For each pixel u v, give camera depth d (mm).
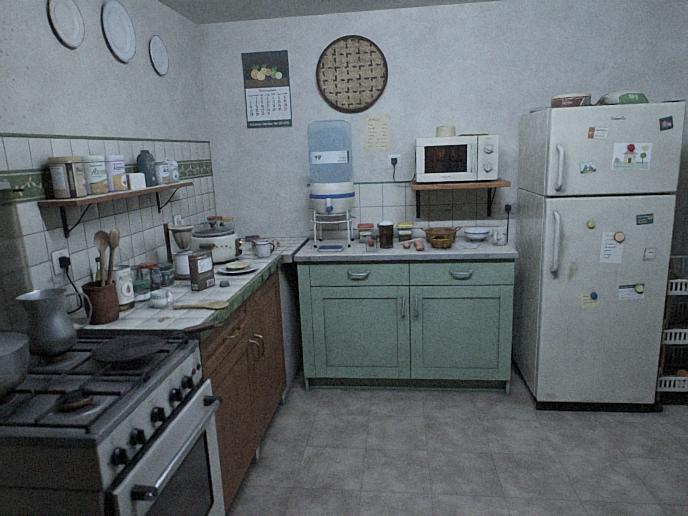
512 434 2458
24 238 1609
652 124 2247
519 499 2007
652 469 2154
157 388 1312
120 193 1907
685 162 2882
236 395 1980
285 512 1991
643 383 2520
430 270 2718
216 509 1637
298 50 3003
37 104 1689
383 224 2813
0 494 1108
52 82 1764
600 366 2528
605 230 2376
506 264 2660
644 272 2397
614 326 2473
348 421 2640
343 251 2818
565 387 2575
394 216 3154
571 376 2558
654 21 2741
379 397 2882
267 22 2989
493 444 2383
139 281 1942
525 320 2836
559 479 2116
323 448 2409
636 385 2527
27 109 1643
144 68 2405
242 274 2294
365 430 2549
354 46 2937
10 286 1548
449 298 2749
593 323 2483
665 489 2029
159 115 2549
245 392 2094
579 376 2553
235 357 1972
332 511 1985
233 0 2599
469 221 3104
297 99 3069
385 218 3164
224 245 2489
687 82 2788
